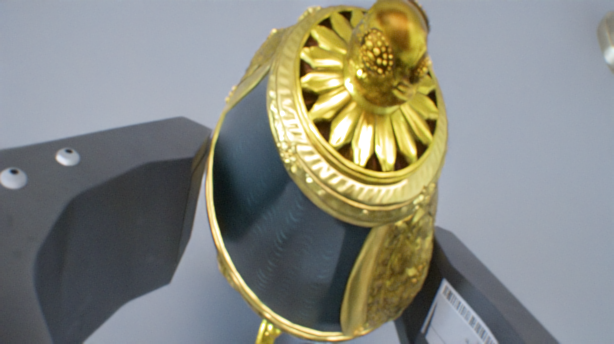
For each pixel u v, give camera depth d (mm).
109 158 67
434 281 95
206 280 145
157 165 75
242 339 141
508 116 206
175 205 83
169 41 177
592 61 245
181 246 93
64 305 57
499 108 206
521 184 192
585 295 178
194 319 140
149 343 133
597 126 223
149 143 79
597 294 180
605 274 185
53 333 53
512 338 73
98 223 62
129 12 178
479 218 179
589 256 187
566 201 195
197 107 168
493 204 184
